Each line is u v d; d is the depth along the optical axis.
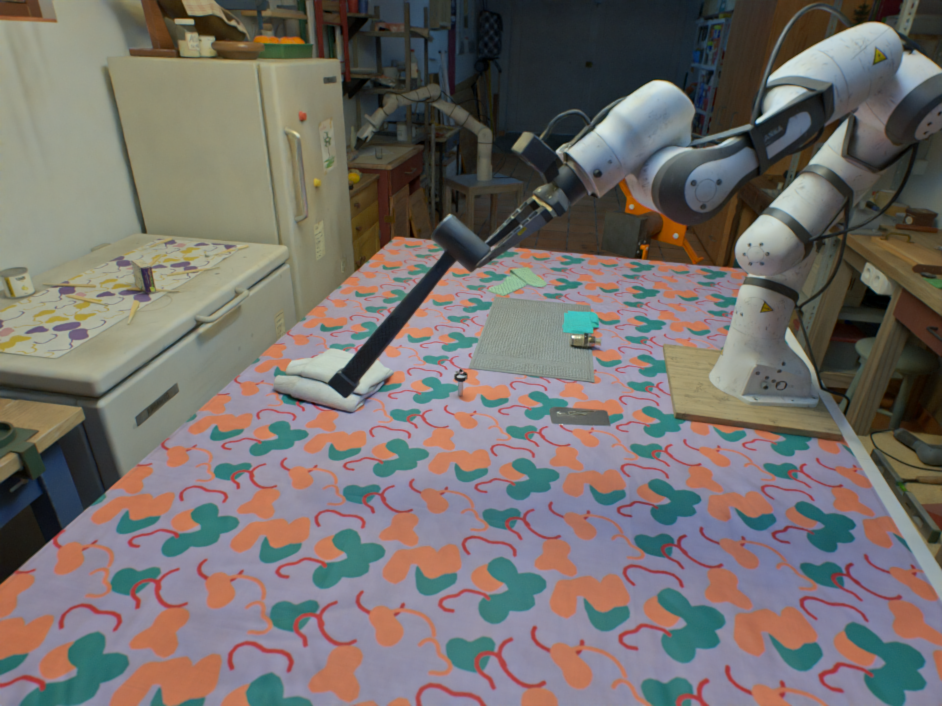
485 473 1.052
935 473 2.030
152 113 1.932
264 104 1.859
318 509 0.960
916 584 0.859
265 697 0.685
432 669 0.721
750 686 0.714
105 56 1.926
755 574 0.867
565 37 9.163
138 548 0.877
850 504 1.007
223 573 0.841
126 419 1.319
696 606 0.814
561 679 0.715
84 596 0.800
